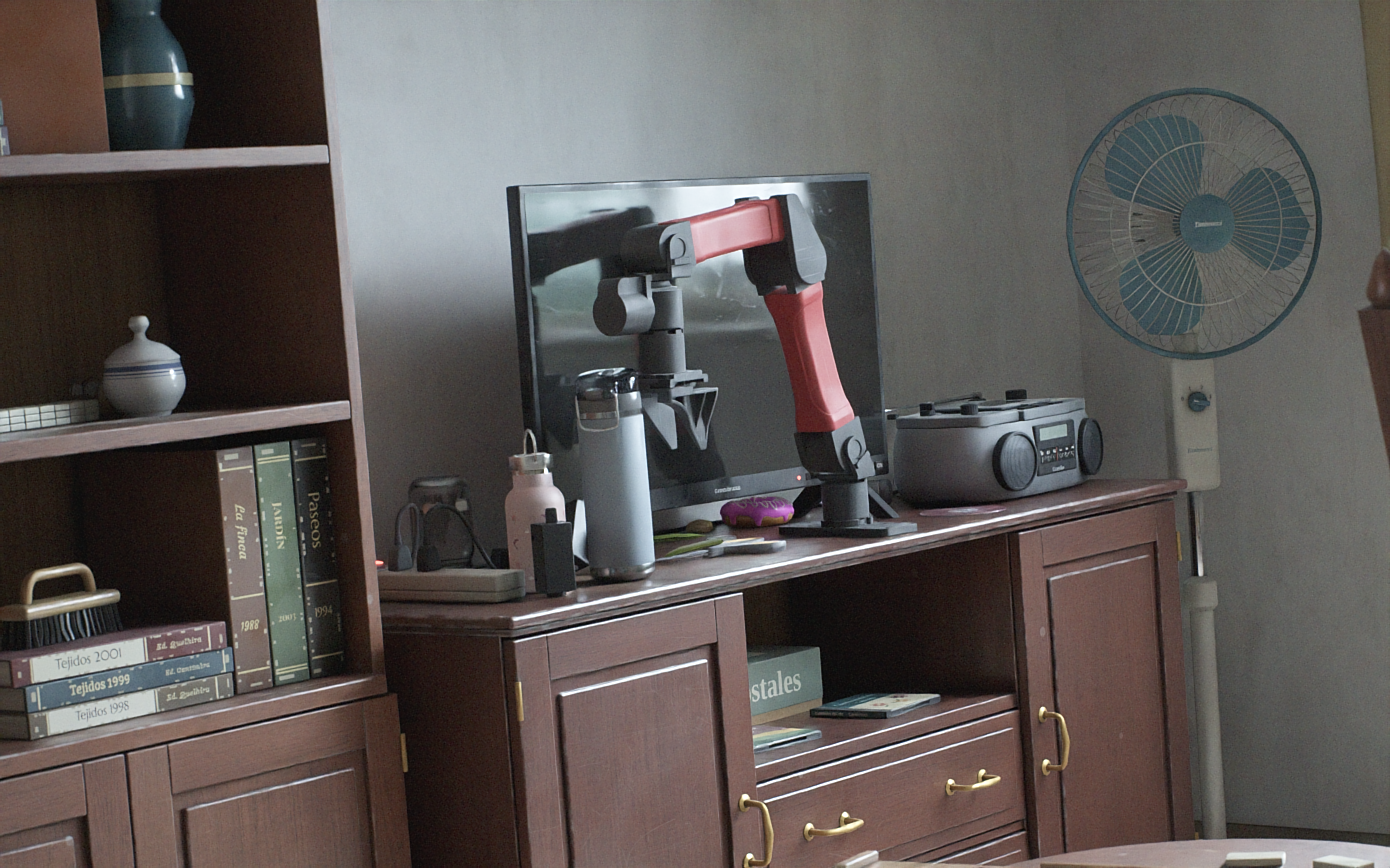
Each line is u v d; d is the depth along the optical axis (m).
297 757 3.500
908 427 4.551
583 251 4.018
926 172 5.000
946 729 4.275
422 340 4.125
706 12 4.575
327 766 3.547
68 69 3.386
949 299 5.050
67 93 3.386
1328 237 5.035
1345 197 5.008
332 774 3.545
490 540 4.226
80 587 3.661
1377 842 5.101
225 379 3.713
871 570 4.540
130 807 3.319
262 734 3.460
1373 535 5.049
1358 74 4.969
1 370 3.573
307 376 3.627
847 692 4.519
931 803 4.236
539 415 3.956
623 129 4.434
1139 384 5.286
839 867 2.508
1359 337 5.023
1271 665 5.194
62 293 3.640
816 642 4.618
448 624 3.619
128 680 3.380
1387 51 4.708
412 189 4.110
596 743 3.695
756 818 3.925
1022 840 4.411
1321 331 5.063
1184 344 4.855
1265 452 5.153
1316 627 5.133
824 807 4.053
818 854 4.044
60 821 3.254
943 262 5.037
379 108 4.063
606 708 3.709
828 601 4.595
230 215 3.674
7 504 3.580
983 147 5.123
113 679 3.364
